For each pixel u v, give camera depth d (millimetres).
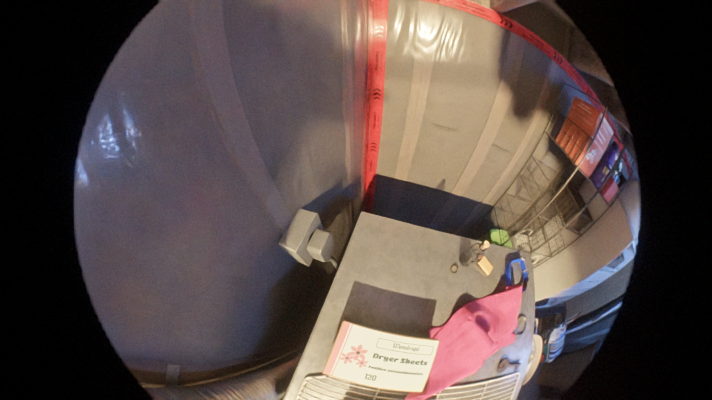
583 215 242
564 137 242
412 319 275
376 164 944
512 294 237
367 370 172
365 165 921
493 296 271
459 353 194
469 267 338
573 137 186
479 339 185
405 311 288
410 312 285
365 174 987
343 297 312
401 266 355
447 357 200
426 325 262
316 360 218
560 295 389
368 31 368
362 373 168
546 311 655
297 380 180
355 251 382
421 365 169
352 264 361
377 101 650
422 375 155
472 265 340
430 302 295
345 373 168
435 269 345
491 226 953
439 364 192
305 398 146
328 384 175
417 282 328
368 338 212
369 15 315
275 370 225
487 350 161
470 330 209
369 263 362
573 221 308
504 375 114
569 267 335
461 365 173
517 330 191
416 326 264
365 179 1030
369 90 601
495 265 330
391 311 290
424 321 269
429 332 235
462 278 322
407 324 269
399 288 322
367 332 219
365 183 1066
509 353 156
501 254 347
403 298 307
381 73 539
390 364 177
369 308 296
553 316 330
